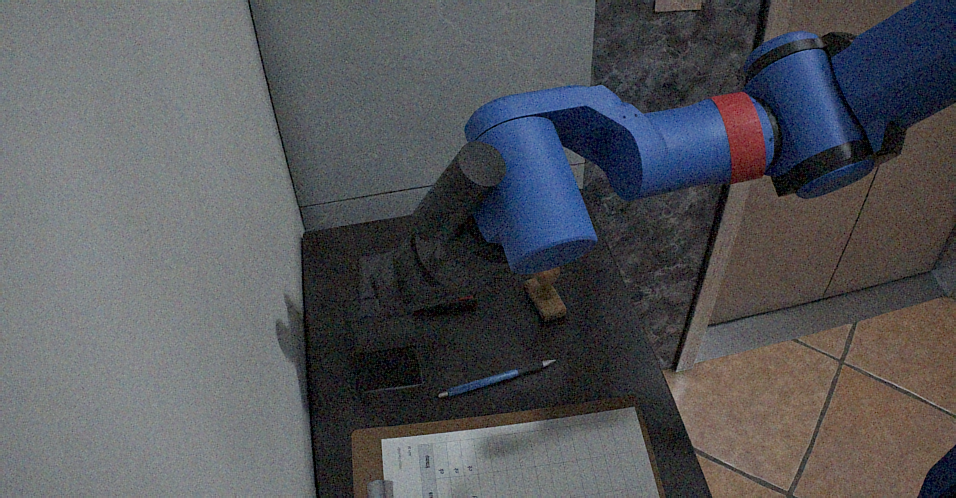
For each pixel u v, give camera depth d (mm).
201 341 427
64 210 253
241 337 539
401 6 829
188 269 425
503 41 891
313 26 824
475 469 727
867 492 1448
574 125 541
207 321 449
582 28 896
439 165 1020
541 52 913
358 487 716
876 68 484
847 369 1701
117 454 263
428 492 710
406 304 639
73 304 250
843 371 1698
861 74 496
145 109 375
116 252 307
